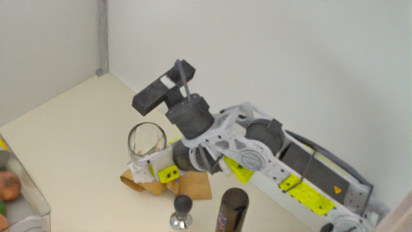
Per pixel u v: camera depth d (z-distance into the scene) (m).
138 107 0.903
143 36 1.536
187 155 0.956
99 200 1.449
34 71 1.571
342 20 1.022
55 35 1.546
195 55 1.409
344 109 1.130
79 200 1.447
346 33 1.031
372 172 1.157
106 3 1.583
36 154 1.543
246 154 0.843
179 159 0.966
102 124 1.627
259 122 0.863
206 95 1.459
